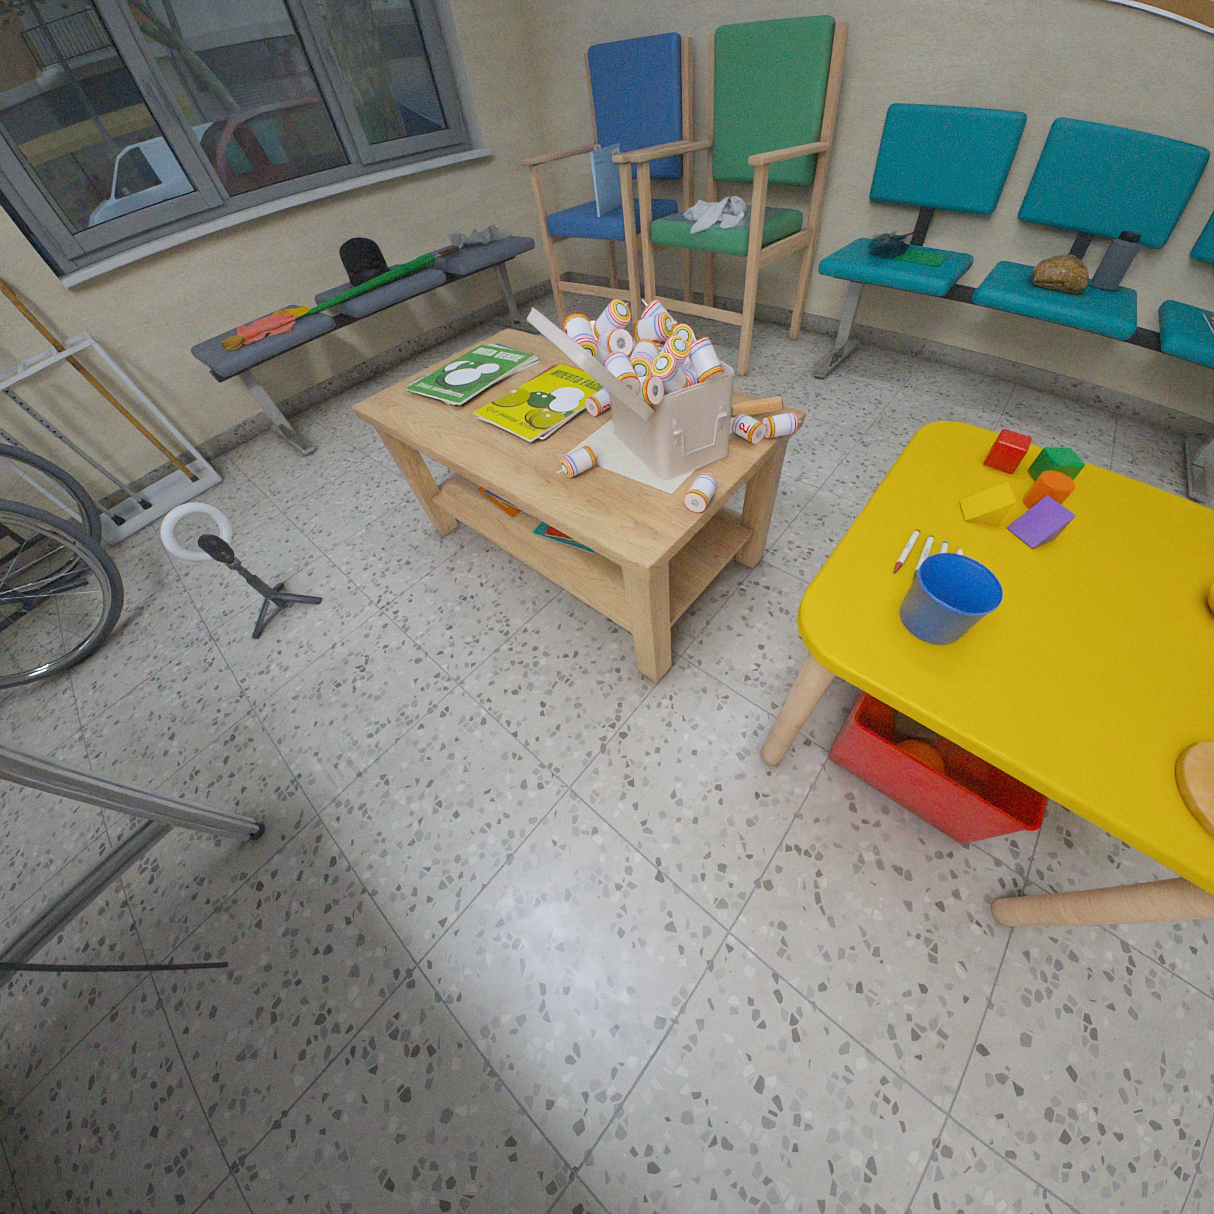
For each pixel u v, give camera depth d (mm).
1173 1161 459
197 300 1584
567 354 554
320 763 959
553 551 1110
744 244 1518
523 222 2447
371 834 859
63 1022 670
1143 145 1018
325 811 893
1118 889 478
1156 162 1023
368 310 1692
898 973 661
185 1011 686
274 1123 594
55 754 1018
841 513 1311
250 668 1137
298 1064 641
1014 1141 520
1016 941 665
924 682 439
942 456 661
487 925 751
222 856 848
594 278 2740
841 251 1555
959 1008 623
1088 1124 514
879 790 824
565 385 986
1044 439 1471
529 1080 620
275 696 1077
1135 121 1025
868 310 1908
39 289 1229
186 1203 525
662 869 785
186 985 711
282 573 1357
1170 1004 578
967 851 754
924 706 424
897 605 499
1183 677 412
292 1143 579
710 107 1640
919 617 450
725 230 1532
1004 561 526
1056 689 420
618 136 1901
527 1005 678
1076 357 1531
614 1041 643
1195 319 1101
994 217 1424
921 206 1505
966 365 1796
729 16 1466
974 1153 520
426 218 2065
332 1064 641
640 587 740
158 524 1605
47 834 890
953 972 652
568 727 968
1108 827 352
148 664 1176
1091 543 532
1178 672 416
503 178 2237
